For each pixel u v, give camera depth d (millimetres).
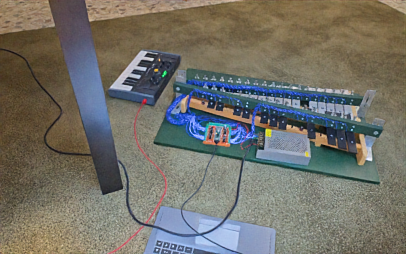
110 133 800
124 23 1722
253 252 815
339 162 1044
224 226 864
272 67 1474
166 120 1153
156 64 1367
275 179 1003
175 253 804
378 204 954
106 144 817
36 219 869
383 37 1742
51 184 951
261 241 837
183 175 1000
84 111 729
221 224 862
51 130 1114
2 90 1264
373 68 1503
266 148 1018
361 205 949
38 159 1020
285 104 1096
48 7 1851
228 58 1510
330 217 913
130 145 1082
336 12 1950
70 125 1136
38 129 1117
